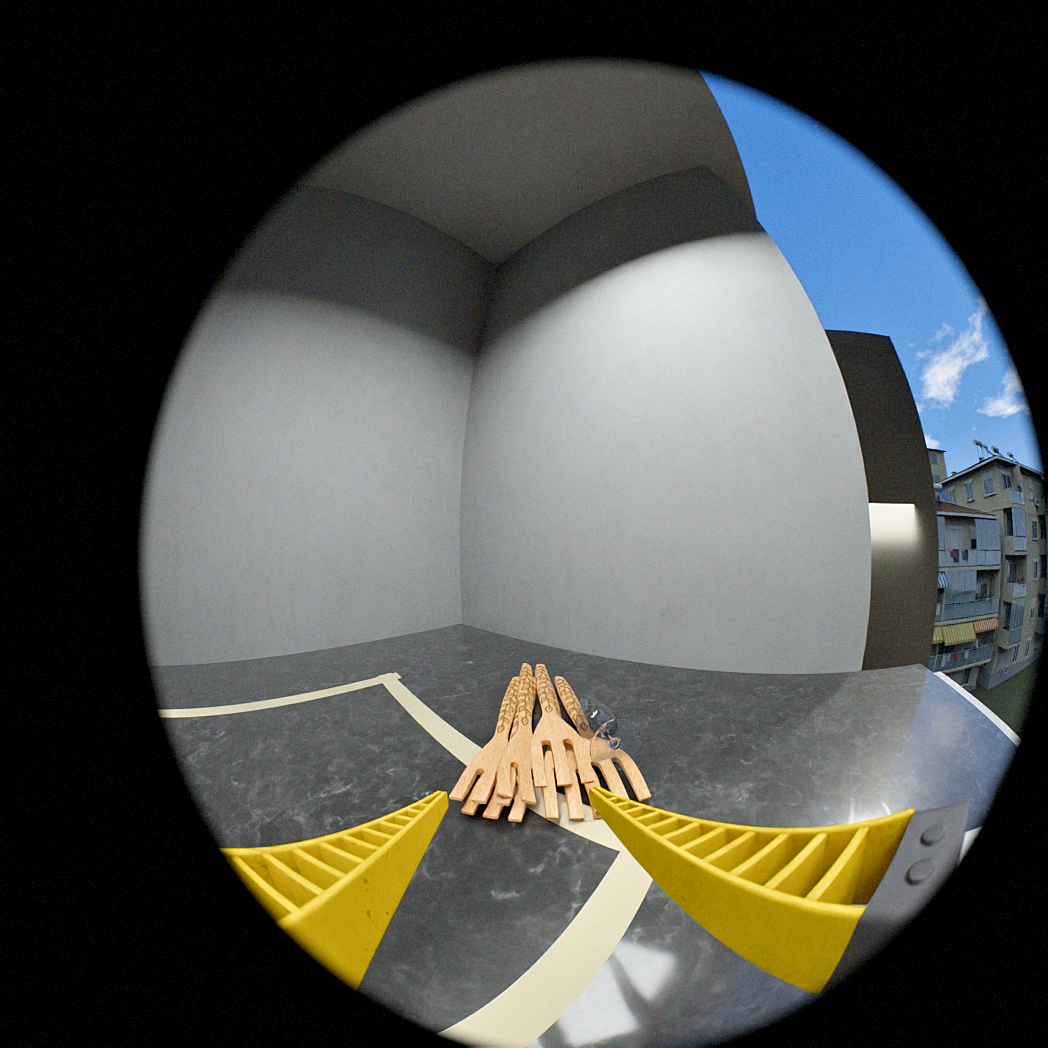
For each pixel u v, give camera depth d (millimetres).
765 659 448
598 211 616
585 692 416
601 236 617
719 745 251
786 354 385
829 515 375
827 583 381
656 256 518
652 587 582
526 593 793
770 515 444
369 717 256
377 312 541
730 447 480
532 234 804
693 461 524
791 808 132
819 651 385
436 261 672
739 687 380
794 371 383
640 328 570
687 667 538
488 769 207
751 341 425
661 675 468
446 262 718
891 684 224
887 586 1137
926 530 888
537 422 764
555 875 113
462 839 130
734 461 477
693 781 204
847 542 355
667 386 544
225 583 211
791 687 339
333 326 407
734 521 484
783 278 339
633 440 597
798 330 356
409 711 300
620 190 545
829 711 243
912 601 982
